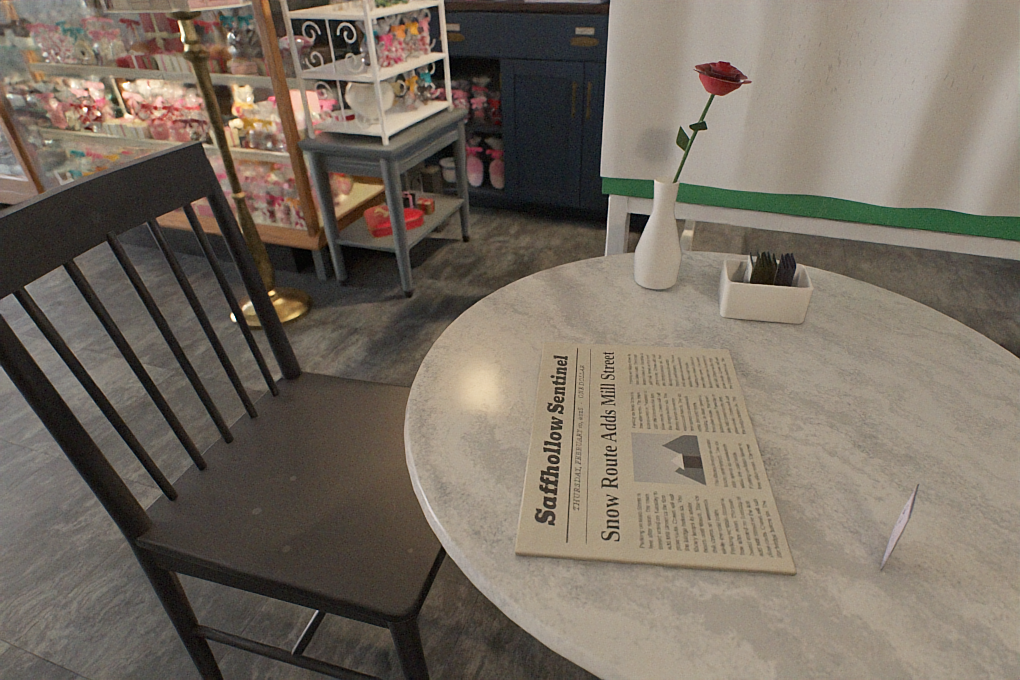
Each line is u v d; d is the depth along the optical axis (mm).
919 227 823
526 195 2829
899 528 408
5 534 1392
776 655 381
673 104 842
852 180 814
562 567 436
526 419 569
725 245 2619
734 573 430
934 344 662
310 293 2317
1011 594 413
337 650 1155
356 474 910
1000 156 737
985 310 2145
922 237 837
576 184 2717
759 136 818
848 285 775
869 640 388
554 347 657
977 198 771
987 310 2144
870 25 719
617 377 611
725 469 505
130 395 1812
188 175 878
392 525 831
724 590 419
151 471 841
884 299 744
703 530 454
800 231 890
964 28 681
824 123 792
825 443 537
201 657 1020
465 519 473
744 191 878
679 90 830
